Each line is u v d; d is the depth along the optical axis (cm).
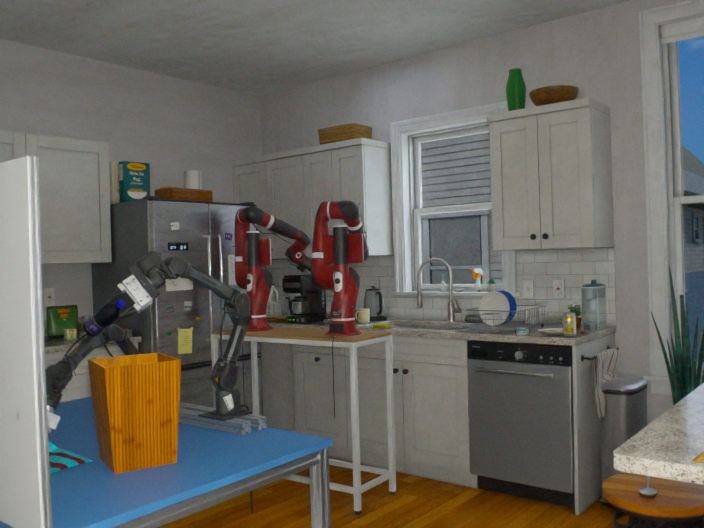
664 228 361.6
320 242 384.6
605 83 380.2
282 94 548.6
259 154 564.2
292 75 505.4
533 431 347.4
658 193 361.7
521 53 413.0
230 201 538.8
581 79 389.1
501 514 339.5
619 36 374.2
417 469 405.7
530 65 409.4
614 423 340.6
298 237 428.9
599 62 382.0
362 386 423.3
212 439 219.2
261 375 456.6
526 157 378.5
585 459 341.6
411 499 365.8
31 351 138.1
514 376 353.8
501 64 422.0
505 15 390.1
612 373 357.0
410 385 398.6
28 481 140.7
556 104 364.2
